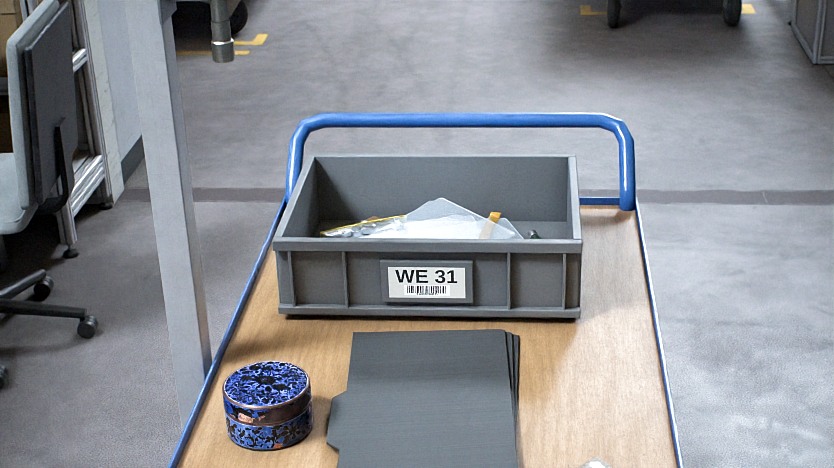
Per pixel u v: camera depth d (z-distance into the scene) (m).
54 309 3.460
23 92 2.999
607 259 1.845
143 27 1.412
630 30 5.872
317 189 1.942
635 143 4.632
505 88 5.212
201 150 4.708
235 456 1.439
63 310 3.462
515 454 1.405
